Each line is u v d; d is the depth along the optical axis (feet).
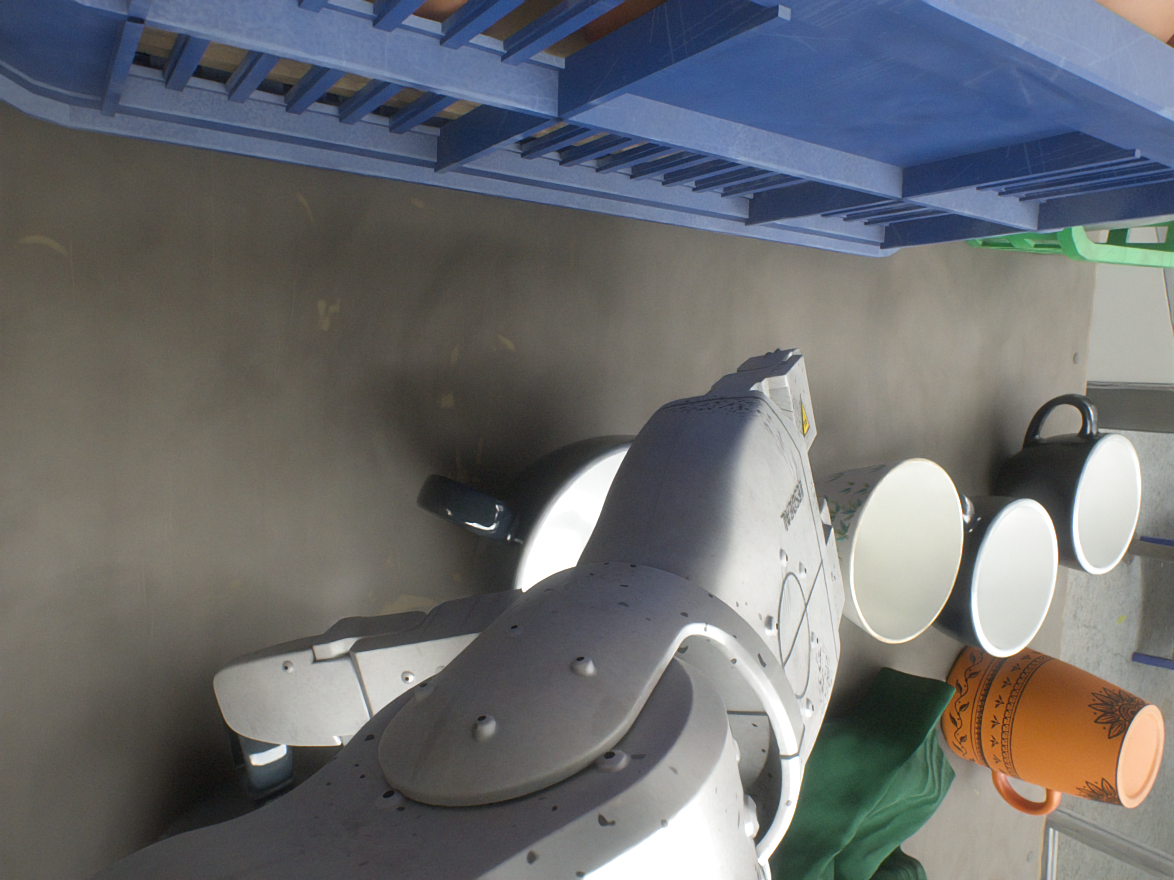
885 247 1.267
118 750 0.794
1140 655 8.294
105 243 0.747
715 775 0.313
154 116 0.708
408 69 0.573
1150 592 8.484
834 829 1.335
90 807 0.785
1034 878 1.949
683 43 0.519
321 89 0.686
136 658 0.795
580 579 0.437
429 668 0.556
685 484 0.525
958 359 1.555
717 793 0.313
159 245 0.772
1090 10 0.506
